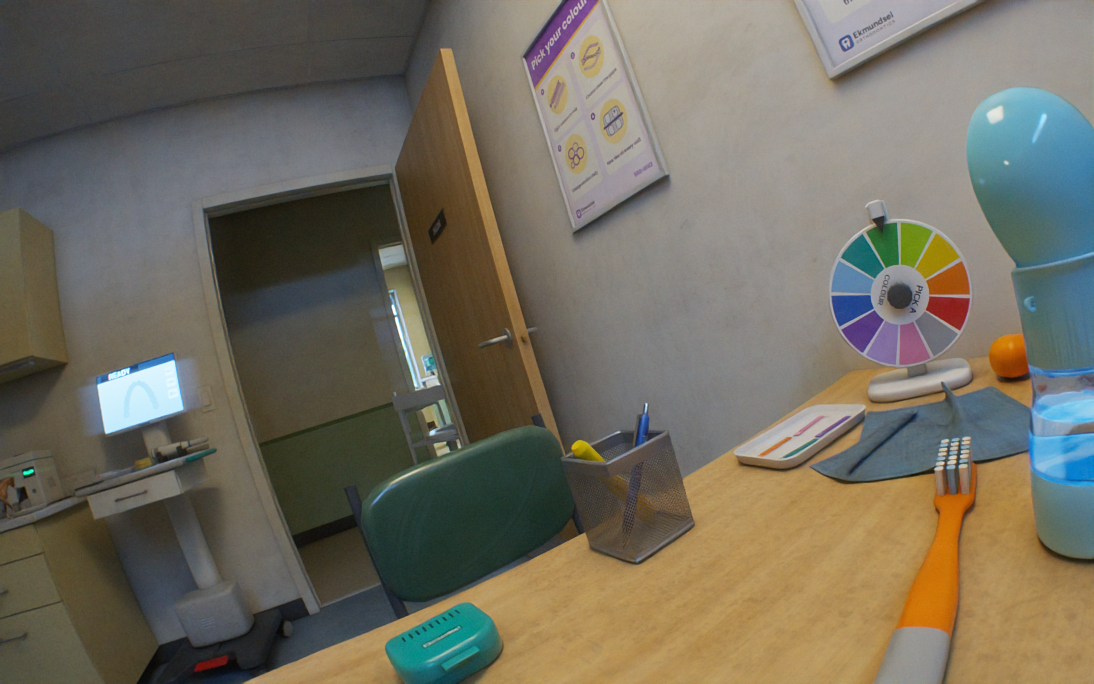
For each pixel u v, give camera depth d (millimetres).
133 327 1674
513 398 1700
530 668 286
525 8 1355
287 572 1899
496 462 847
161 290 1766
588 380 1612
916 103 596
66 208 1506
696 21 876
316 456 3232
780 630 256
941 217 618
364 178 2374
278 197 2159
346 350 3468
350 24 1920
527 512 880
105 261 1616
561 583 401
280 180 2131
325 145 2271
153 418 1495
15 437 1269
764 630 262
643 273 1240
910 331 575
